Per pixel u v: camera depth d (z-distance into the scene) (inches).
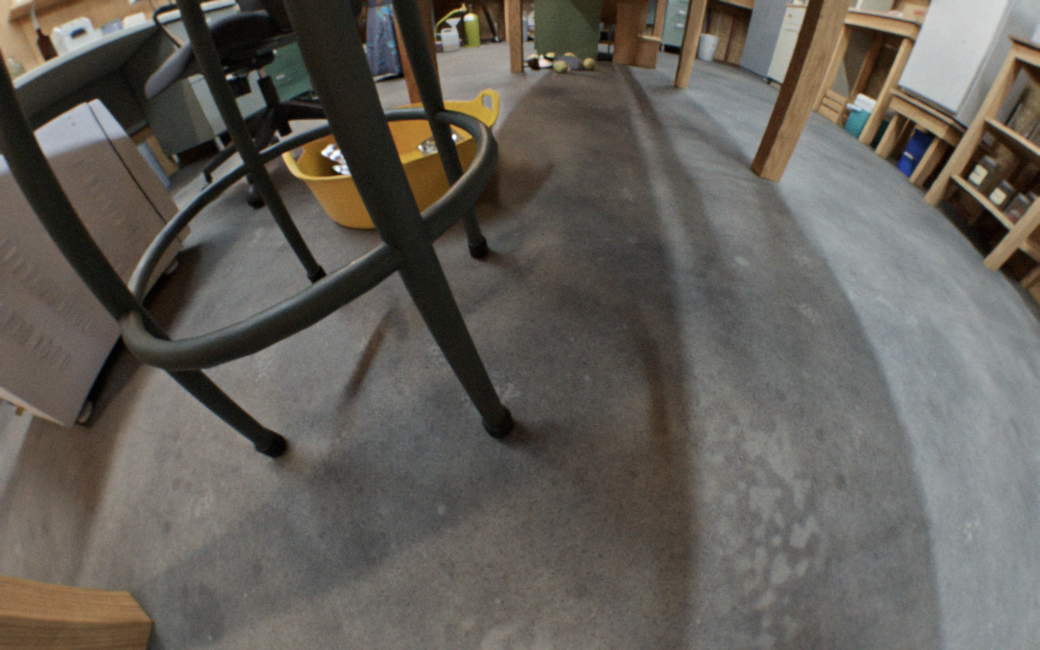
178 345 3.66
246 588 6.88
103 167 10.12
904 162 41.18
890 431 10.21
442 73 64.95
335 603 7.30
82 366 9.34
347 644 6.43
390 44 57.66
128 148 12.04
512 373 13.43
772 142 23.95
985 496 6.21
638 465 10.83
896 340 13.77
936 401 10.65
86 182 8.90
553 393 12.83
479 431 11.80
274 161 33.57
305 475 10.20
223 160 26.62
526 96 43.36
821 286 16.85
